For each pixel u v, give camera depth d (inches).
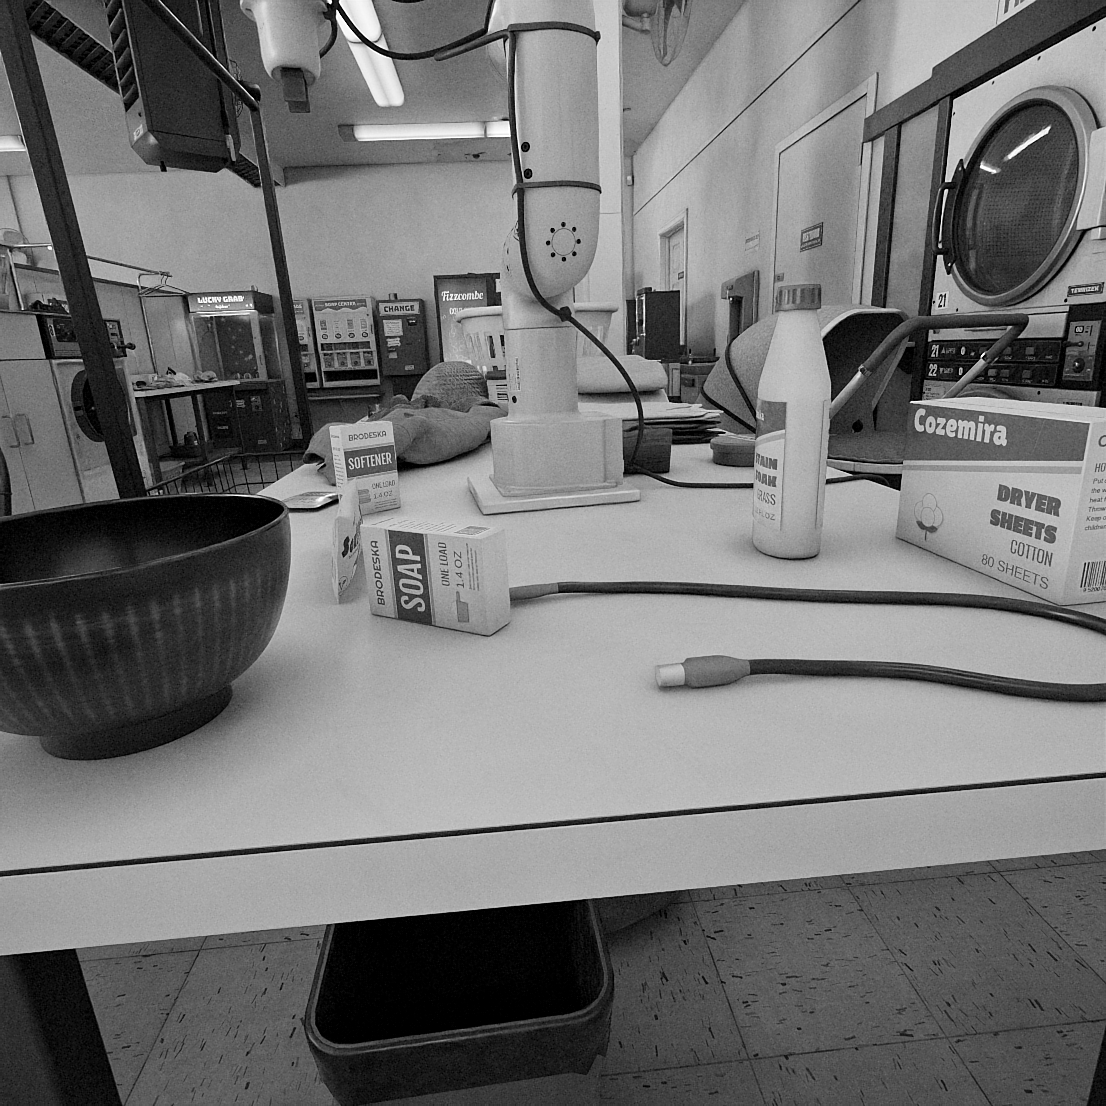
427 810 10.26
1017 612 16.33
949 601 16.77
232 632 11.70
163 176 296.05
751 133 172.32
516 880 10.11
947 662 14.05
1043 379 84.67
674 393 276.10
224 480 247.08
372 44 27.12
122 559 15.41
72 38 158.18
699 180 215.86
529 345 28.91
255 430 302.76
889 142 112.64
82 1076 13.81
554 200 23.90
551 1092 25.08
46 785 11.33
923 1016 42.25
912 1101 37.62
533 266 25.05
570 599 18.54
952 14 97.65
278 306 313.81
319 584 20.76
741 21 174.02
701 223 216.67
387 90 204.90
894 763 10.85
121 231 300.64
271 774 11.34
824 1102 37.78
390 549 17.13
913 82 107.33
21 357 114.00
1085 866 53.29
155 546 15.63
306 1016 24.34
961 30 96.07
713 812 10.05
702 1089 38.73
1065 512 16.15
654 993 44.58
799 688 13.29
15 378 112.13
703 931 49.07
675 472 35.82
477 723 12.59
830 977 45.10
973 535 19.16
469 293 287.61
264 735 12.53
